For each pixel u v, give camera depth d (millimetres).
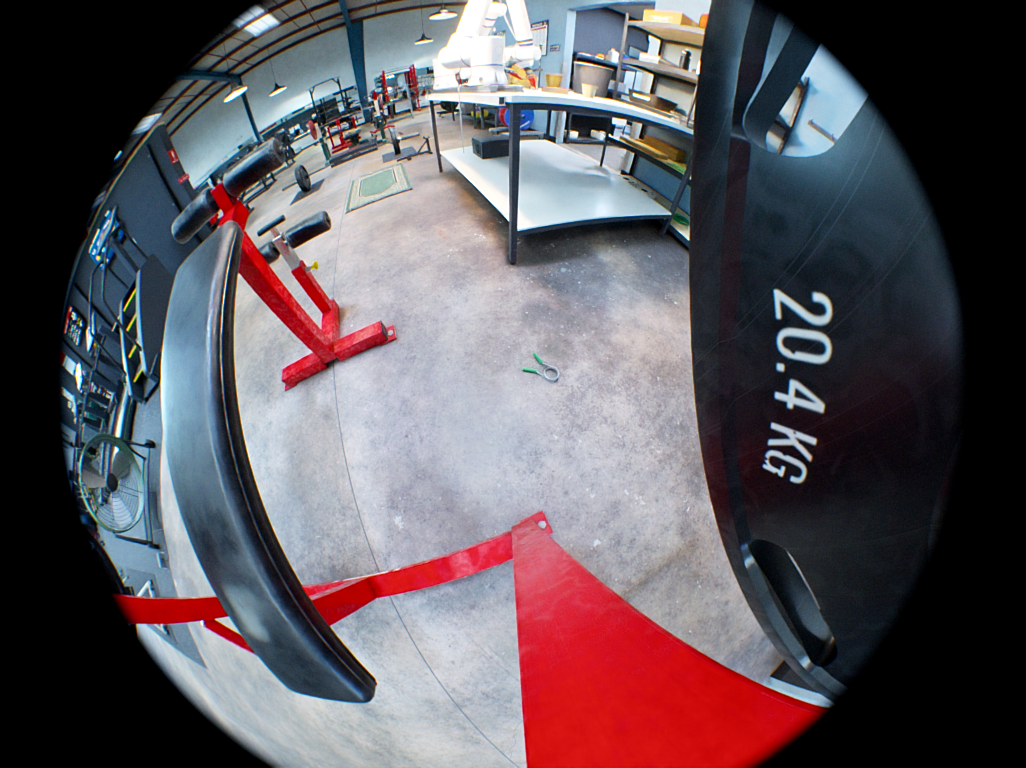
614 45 1354
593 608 120
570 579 185
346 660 212
